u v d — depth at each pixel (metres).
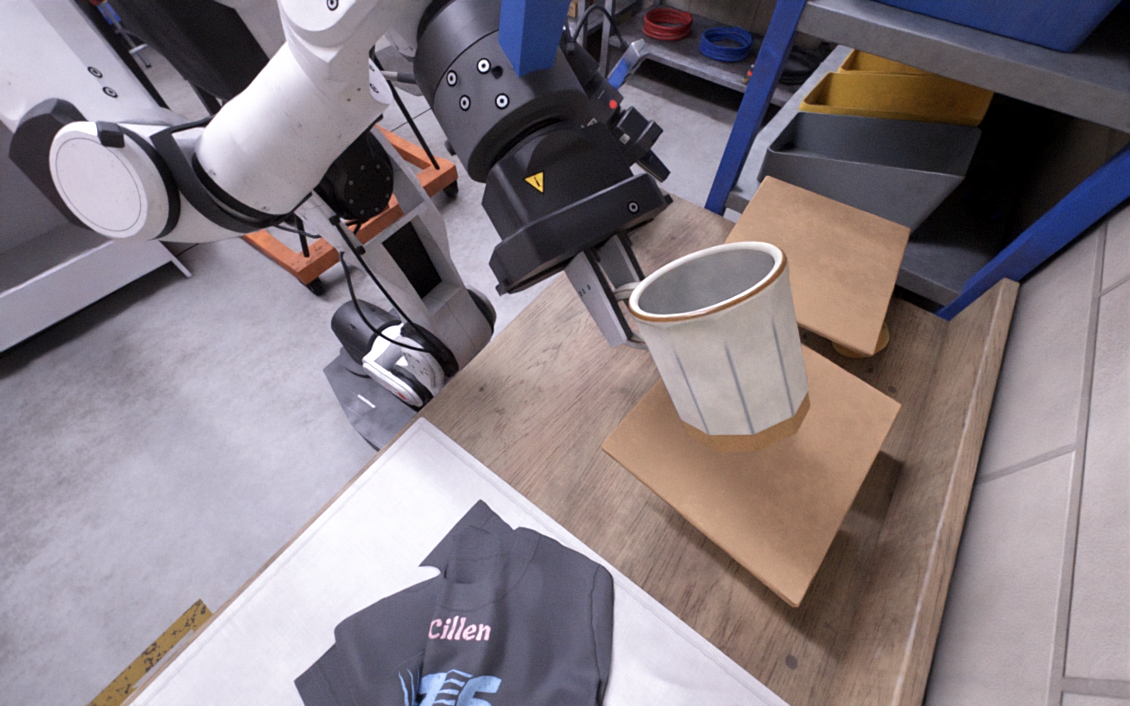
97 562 1.213
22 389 1.483
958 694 0.346
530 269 0.248
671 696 0.434
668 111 2.508
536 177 0.254
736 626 0.467
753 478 0.412
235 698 0.424
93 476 1.337
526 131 0.256
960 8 0.519
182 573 1.205
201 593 1.181
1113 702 0.254
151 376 1.522
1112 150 0.612
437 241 0.786
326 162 0.337
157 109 0.354
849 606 0.480
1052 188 0.714
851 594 0.486
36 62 0.303
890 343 0.670
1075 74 0.470
